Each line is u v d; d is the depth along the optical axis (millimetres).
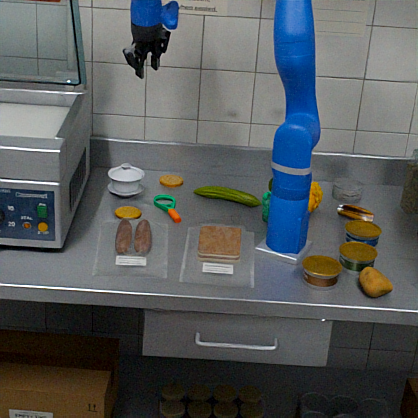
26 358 2315
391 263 1994
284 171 1882
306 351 1877
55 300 1819
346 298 1837
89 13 2233
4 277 1831
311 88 1850
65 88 2175
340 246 1961
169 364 2655
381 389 2603
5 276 1835
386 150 2389
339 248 1952
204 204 2227
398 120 2347
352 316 1817
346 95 2318
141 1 1840
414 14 2212
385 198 2333
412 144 2379
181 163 2400
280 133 1852
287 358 1887
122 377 2580
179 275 1883
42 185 1849
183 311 1838
